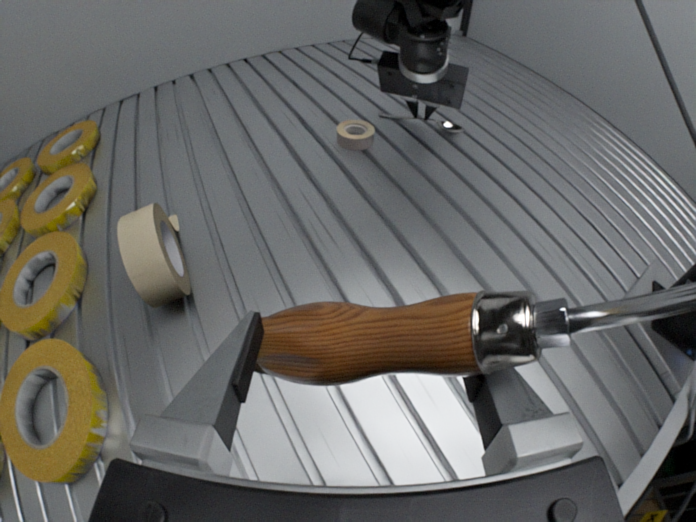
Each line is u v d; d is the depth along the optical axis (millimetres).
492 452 71
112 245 340
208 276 316
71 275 283
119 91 576
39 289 300
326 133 463
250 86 573
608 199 404
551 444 61
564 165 445
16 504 151
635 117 509
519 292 71
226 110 516
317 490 61
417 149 443
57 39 399
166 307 294
